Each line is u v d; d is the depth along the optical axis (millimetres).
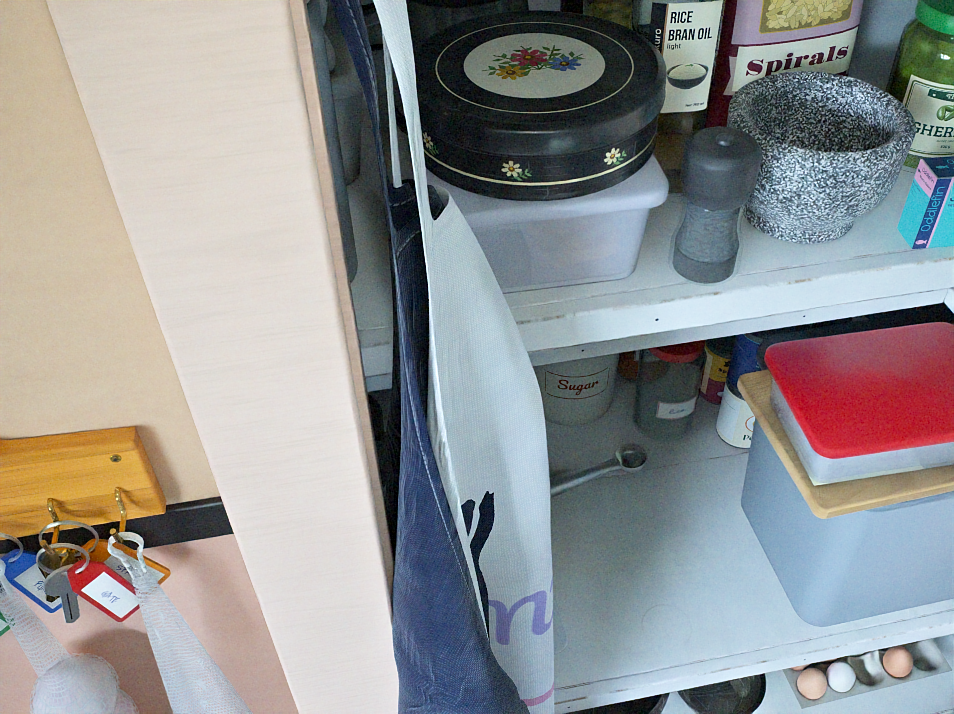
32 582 516
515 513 642
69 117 360
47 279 409
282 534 532
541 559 681
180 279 399
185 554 558
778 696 1422
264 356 438
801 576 1114
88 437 470
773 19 727
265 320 423
